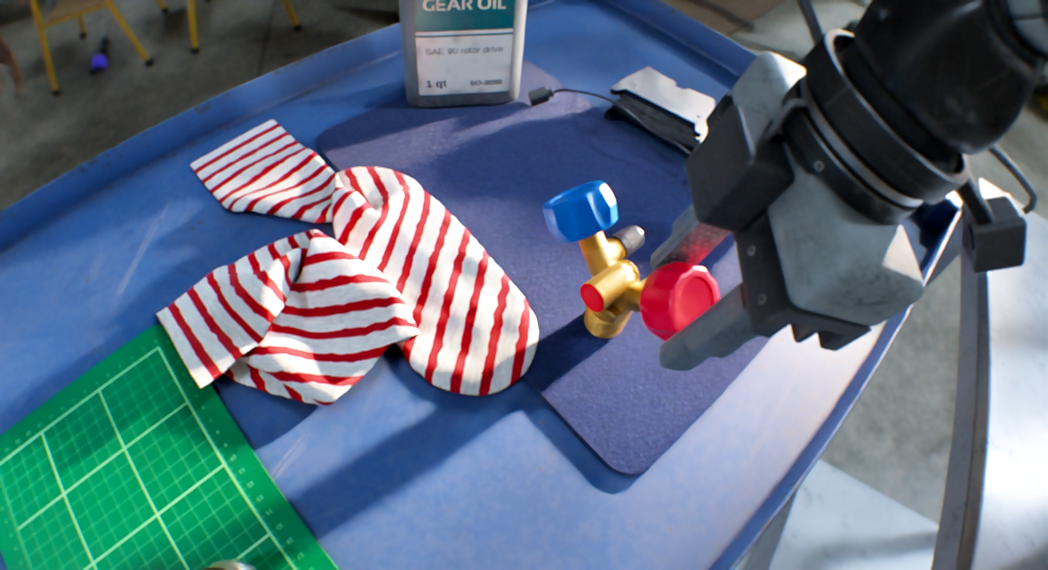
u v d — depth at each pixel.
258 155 0.422
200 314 0.328
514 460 0.291
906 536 0.750
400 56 0.526
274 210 0.379
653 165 0.441
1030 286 0.376
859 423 1.221
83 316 0.321
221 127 0.444
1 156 1.645
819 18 2.712
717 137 0.185
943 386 1.293
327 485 0.274
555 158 0.437
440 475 0.283
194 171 0.412
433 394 0.312
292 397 0.301
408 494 0.275
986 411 0.302
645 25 0.603
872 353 0.335
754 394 0.322
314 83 0.485
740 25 2.473
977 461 0.286
